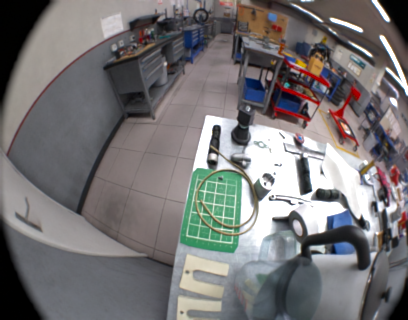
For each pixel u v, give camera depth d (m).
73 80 0.594
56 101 0.457
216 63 2.937
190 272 0.213
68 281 0.085
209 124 0.428
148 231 1.014
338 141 1.819
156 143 1.501
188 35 2.253
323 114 2.226
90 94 0.915
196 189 0.313
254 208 0.294
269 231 0.271
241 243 0.258
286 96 1.821
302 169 0.340
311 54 3.508
